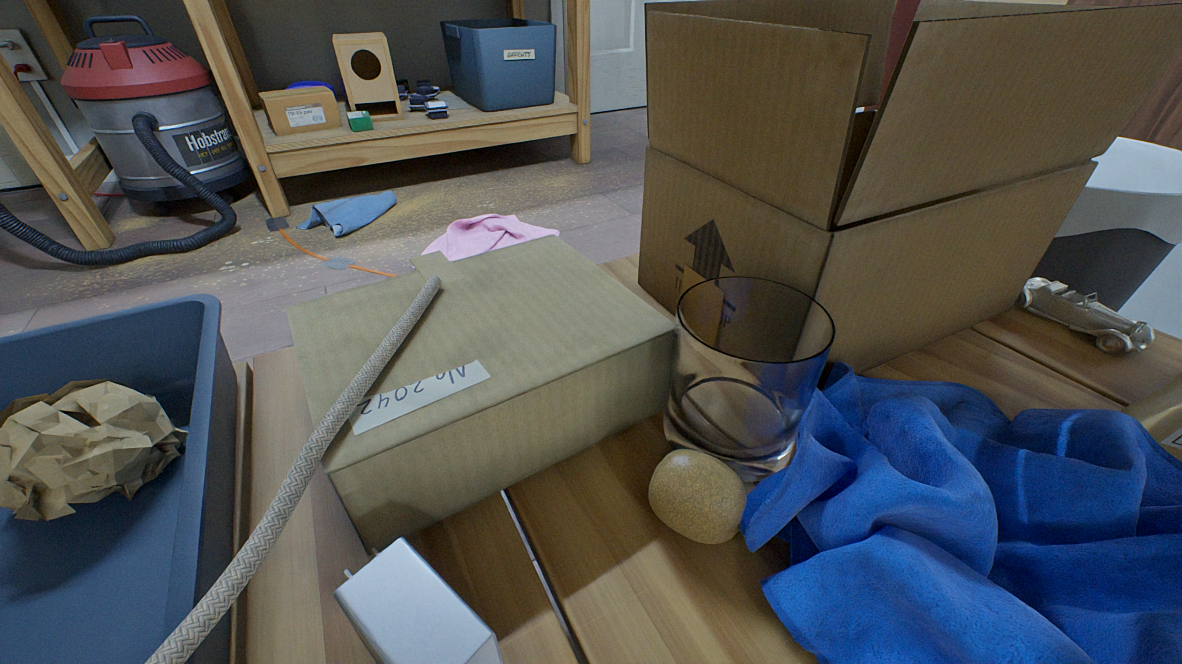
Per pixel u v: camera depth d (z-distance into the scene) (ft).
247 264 3.684
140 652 0.716
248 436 1.095
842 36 0.712
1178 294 2.275
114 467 0.865
